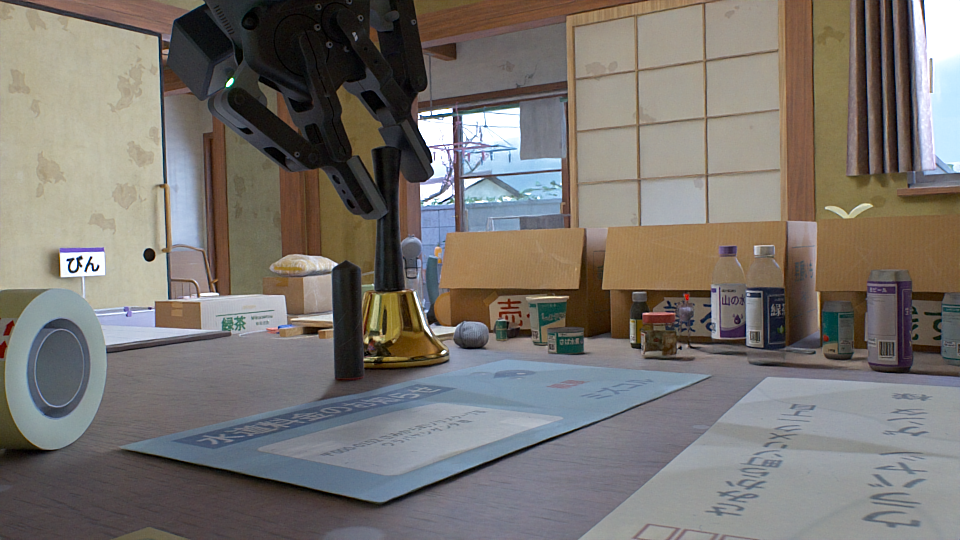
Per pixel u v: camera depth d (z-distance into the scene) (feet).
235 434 0.964
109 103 12.103
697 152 11.511
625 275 6.169
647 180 11.923
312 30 1.419
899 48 9.652
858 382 1.196
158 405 1.189
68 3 11.531
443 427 0.972
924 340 5.222
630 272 6.153
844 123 10.346
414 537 0.622
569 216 18.419
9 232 10.896
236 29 1.356
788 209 10.715
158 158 12.789
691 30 11.486
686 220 11.635
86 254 11.657
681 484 0.734
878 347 4.472
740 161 11.196
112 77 12.144
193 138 24.688
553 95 18.445
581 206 12.508
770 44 10.922
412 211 14.207
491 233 6.910
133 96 12.431
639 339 5.703
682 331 6.075
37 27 11.218
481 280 6.851
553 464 0.817
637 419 1.013
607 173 12.256
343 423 1.006
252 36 1.352
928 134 9.725
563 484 0.748
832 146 10.433
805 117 10.556
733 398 1.130
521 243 6.728
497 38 19.110
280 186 15.708
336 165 1.472
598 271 6.650
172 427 1.037
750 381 1.260
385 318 1.521
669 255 6.020
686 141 11.589
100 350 1.016
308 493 0.741
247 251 16.333
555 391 1.204
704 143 11.452
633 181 12.040
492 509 0.683
